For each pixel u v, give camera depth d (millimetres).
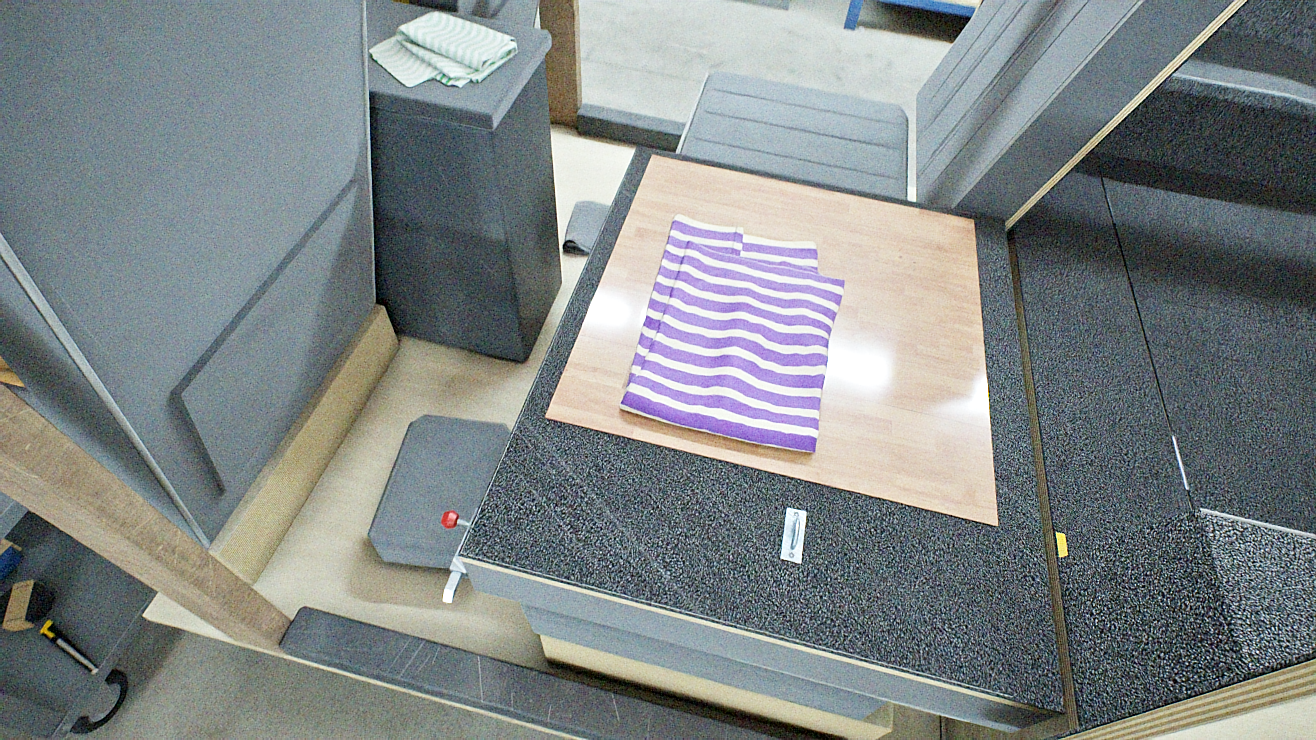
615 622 755
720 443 802
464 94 906
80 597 1181
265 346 848
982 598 712
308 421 1078
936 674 662
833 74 2682
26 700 1081
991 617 700
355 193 930
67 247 498
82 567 1211
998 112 1075
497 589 762
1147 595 667
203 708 1206
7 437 512
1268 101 1170
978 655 676
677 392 828
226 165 645
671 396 819
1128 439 897
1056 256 1111
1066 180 1241
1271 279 1113
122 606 1176
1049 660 678
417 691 948
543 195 1194
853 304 956
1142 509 834
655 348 866
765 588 702
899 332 930
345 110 834
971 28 1322
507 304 1187
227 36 576
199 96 572
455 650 943
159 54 511
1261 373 985
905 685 692
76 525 638
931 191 1207
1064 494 839
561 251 1521
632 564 708
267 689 1231
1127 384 955
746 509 755
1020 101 1019
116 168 514
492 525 723
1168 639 631
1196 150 1261
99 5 446
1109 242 1142
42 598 1152
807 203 1085
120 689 1208
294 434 1060
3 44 394
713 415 798
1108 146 1292
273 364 892
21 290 474
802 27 2901
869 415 842
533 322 1305
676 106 2468
